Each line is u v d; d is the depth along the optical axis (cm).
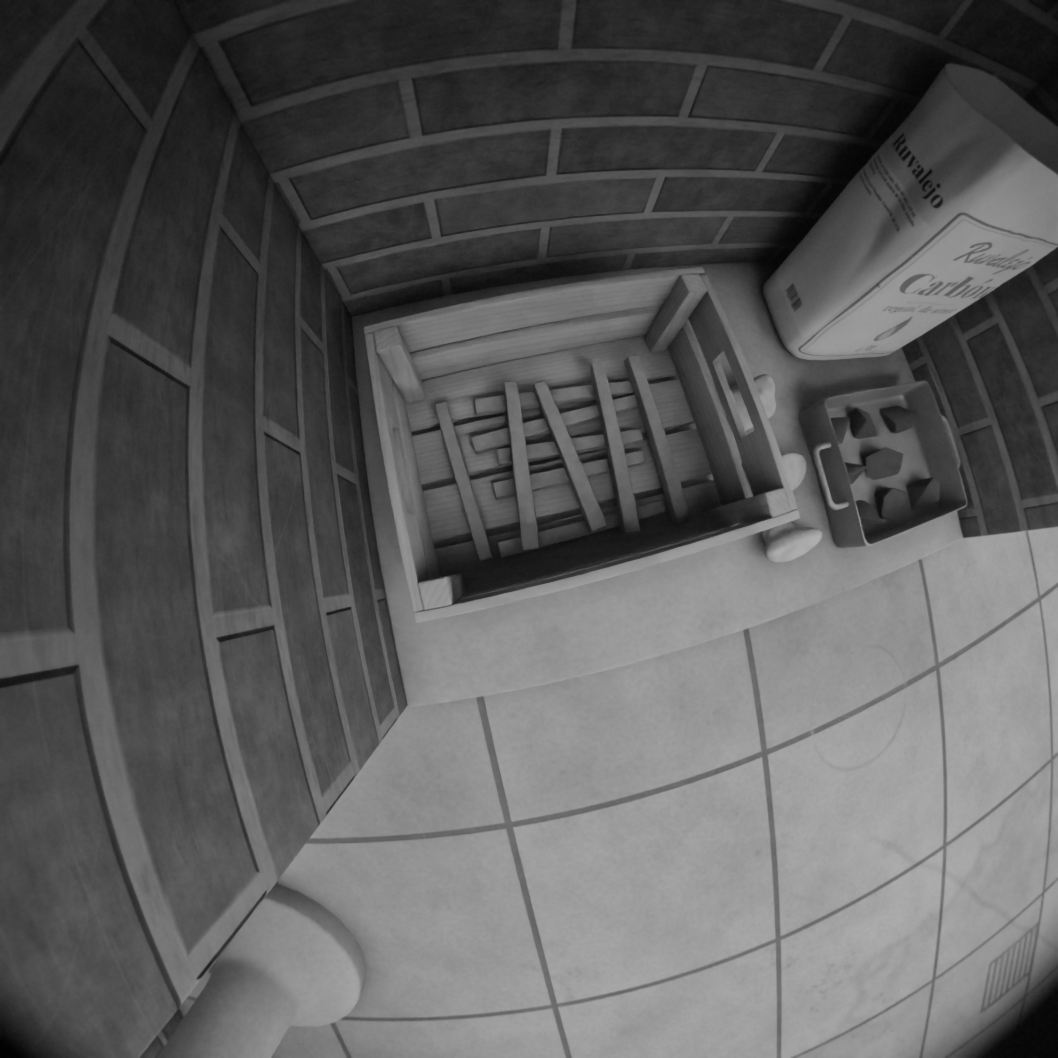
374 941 46.1
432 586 34.3
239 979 33.2
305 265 39.9
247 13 17.8
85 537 11.5
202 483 19.5
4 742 6.6
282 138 28.4
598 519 46.2
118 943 6.7
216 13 17.0
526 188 40.6
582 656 47.0
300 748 22.1
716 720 53.8
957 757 49.5
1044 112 21.7
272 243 31.9
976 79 20.1
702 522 48.9
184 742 13.5
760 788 51.1
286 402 31.9
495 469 51.7
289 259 35.6
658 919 46.6
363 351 55.2
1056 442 32.4
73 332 11.8
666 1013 41.6
